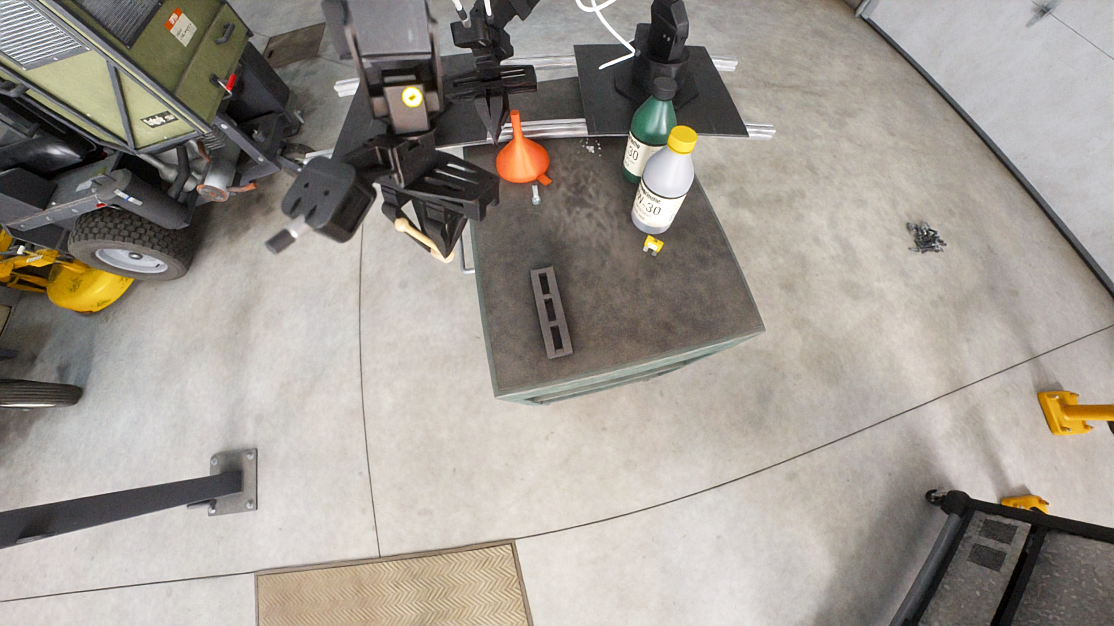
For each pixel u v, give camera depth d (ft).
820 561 3.326
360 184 0.565
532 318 1.705
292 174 5.137
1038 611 2.024
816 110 5.997
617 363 1.625
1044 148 4.916
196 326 4.464
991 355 4.142
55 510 1.939
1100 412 3.327
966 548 2.764
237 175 4.189
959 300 4.478
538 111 2.237
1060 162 4.754
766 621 3.129
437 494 3.705
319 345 4.347
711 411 4.012
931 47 6.229
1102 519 3.262
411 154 0.696
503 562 3.416
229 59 3.437
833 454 3.758
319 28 7.472
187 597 3.163
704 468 3.777
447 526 3.576
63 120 2.790
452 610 3.218
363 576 3.321
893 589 3.160
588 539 3.529
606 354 1.640
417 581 3.322
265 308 4.557
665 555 3.441
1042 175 5.031
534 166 1.941
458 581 3.333
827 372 4.133
